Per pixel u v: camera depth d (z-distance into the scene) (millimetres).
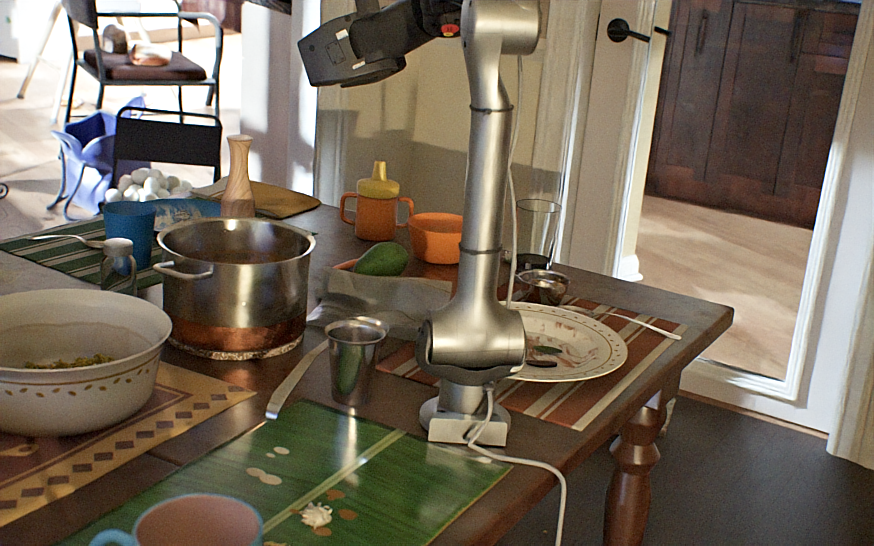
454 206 3568
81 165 4414
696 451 3107
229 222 1651
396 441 1350
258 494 1221
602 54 3316
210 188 2222
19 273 1755
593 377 1503
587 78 3332
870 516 2878
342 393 1423
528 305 1728
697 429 3228
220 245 1657
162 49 4950
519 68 1345
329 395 1452
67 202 4459
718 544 2693
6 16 7009
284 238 1646
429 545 1160
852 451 3130
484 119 1282
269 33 3690
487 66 1262
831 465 3104
